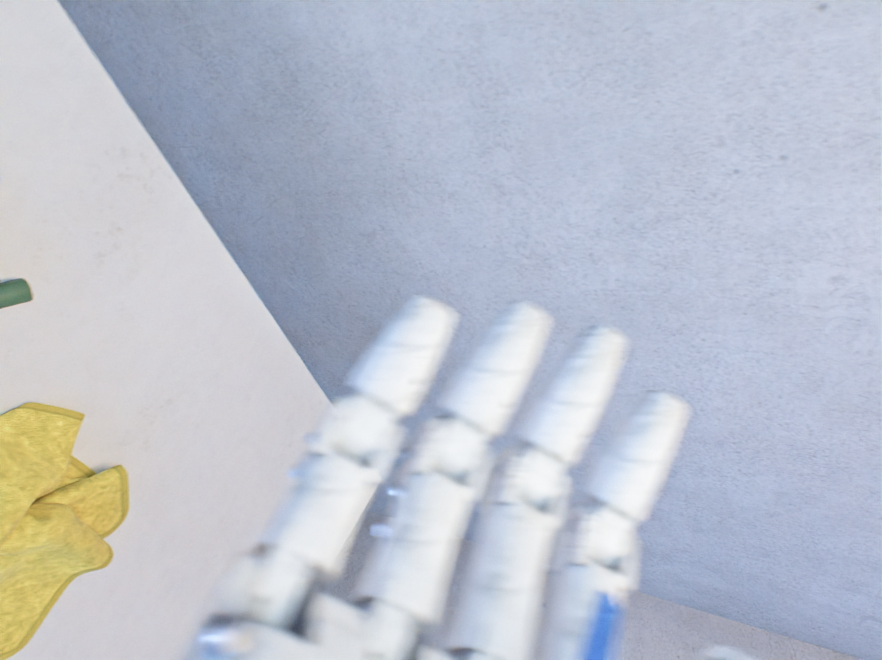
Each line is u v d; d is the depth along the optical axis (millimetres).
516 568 112
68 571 462
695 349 630
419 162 609
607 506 128
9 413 419
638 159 502
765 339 580
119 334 492
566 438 128
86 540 448
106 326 482
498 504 121
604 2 427
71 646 477
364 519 1494
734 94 433
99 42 689
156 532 535
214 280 568
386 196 666
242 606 81
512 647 102
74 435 455
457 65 512
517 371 124
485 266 678
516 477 124
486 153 565
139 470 516
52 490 431
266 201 769
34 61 424
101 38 683
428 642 1210
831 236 478
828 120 419
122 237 488
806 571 842
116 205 482
